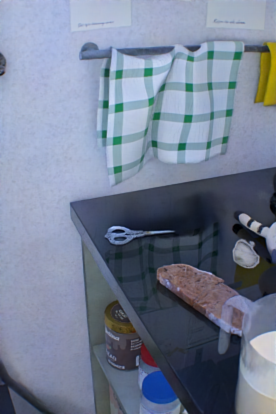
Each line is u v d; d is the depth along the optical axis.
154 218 0.919
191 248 0.832
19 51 0.788
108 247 0.831
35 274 1.022
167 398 0.867
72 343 1.162
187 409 0.564
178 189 1.025
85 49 0.830
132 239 0.854
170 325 0.662
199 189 1.027
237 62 0.895
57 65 0.829
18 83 0.816
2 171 0.884
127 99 0.824
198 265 0.789
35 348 1.124
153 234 0.868
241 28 0.931
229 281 0.751
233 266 0.786
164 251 0.823
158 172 1.023
